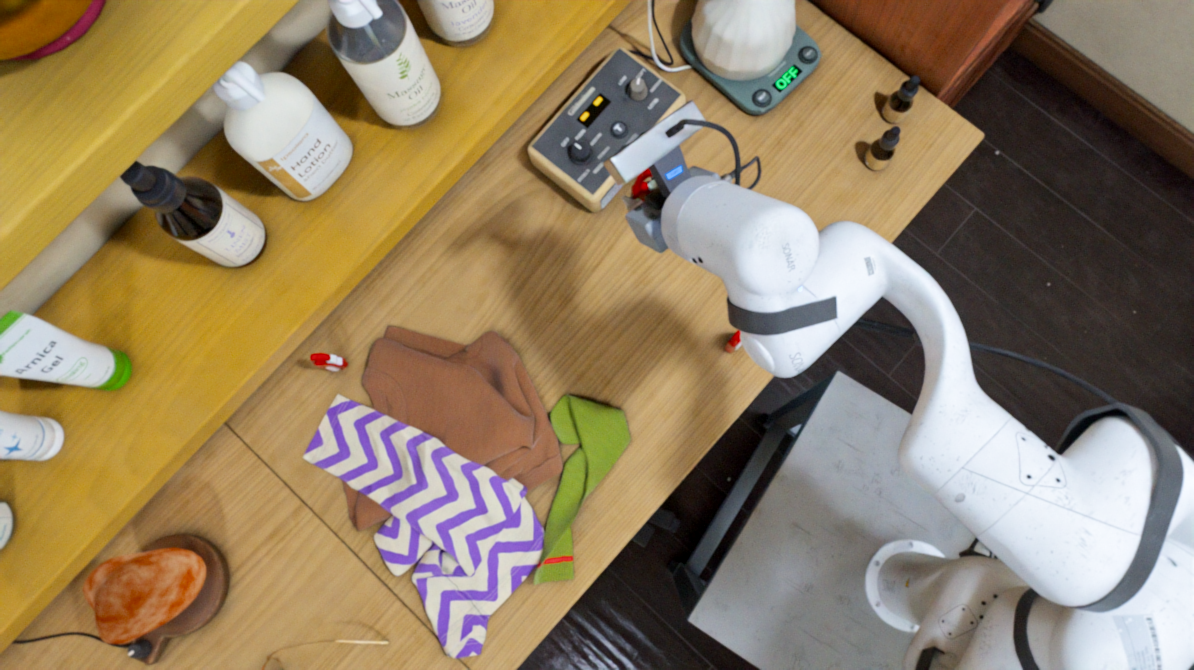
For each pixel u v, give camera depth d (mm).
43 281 734
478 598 1081
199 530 1121
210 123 760
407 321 1162
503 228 1180
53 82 430
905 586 1072
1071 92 2097
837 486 1237
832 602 1206
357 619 1089
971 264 2027
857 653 1191
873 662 1188
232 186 760
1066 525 580
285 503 1122
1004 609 827
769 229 626
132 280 747
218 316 737
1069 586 582
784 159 1178
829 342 690
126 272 749
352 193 752
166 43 431
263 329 732
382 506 1089
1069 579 580
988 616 841
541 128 1206
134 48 431
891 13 1121
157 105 435
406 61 664
